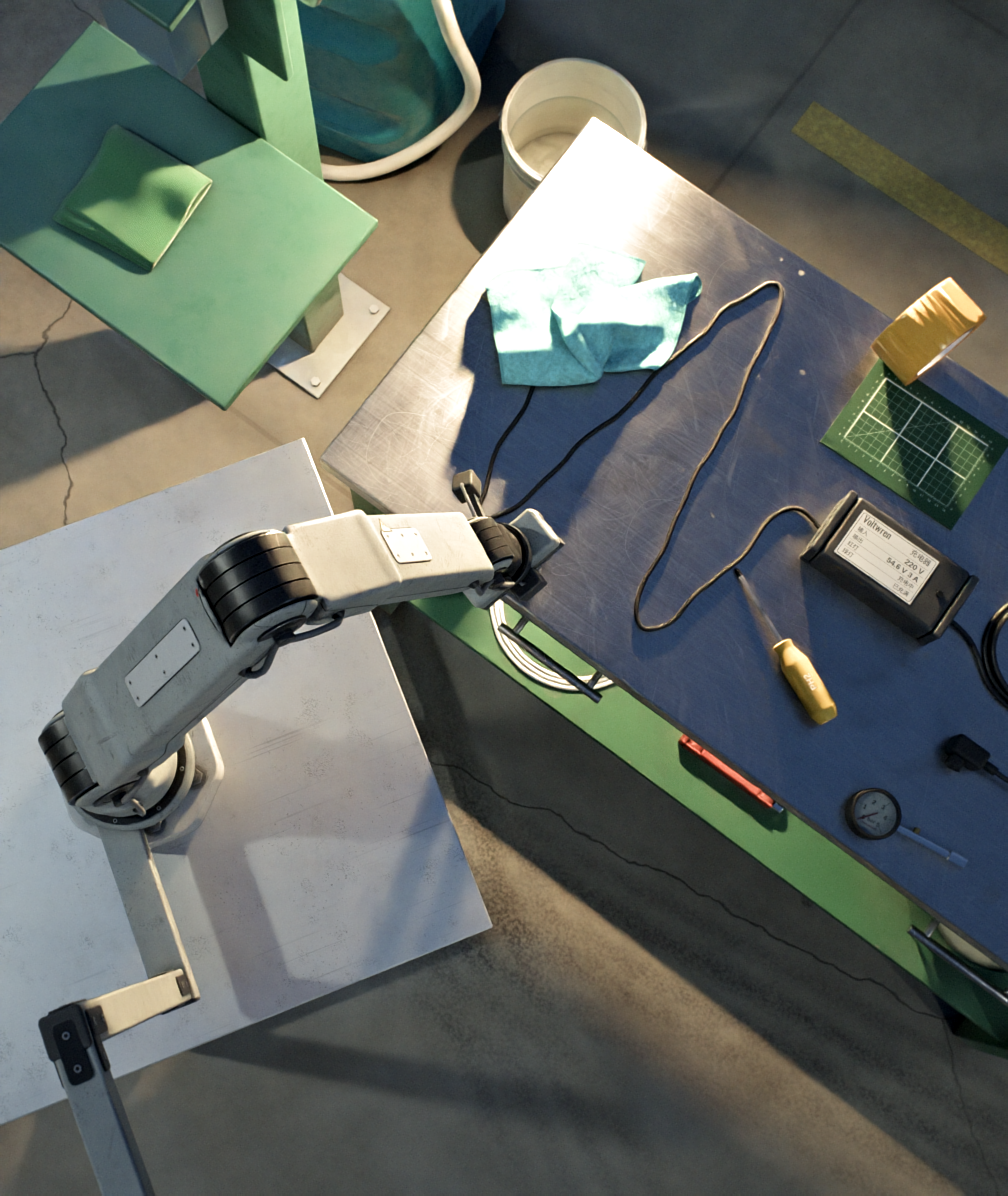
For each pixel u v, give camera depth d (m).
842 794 1.527
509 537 1.380
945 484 1.597
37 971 1.468
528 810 2.375
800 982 2.317
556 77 2.406
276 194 1.783
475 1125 2.271
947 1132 2.268
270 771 1.511
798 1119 2.273
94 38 1.829
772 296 1.647
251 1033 2.301
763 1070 2.288
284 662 1.536
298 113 1.842
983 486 1.599
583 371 1.598
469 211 2.602
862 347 1.634
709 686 1.552
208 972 1.468
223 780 1.509
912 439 1.608
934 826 1.520
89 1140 0.959
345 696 1.528
